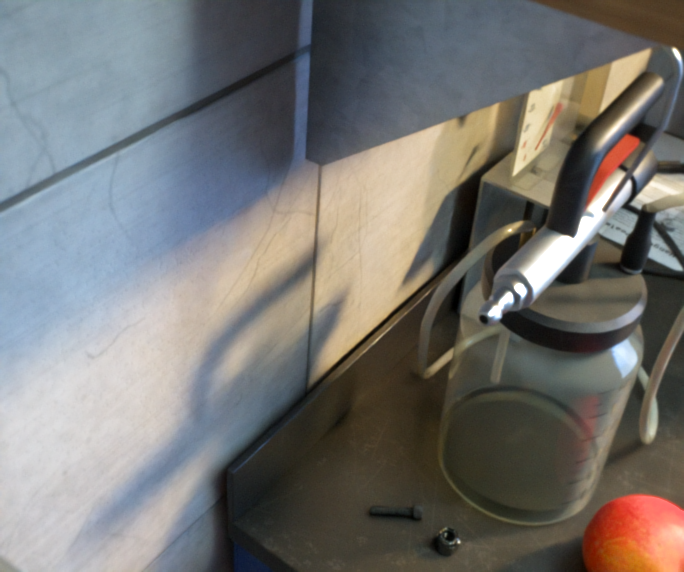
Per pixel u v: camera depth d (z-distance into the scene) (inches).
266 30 17.75
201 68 16.65
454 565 23.72
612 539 21.71
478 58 16.39
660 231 35.60
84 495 19.18
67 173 15.12
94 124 15.06
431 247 29.26
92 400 18.08
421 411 27.81
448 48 16.69
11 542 17.83
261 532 24.14
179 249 18.38
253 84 18.15
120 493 20.27
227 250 19.80
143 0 14.82
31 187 14.61
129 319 17.99
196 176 17.87
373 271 26.41
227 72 17.30
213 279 19.81
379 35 17.52
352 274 25.36
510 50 15.92
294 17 18.31
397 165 24.87
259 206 20.11
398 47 17.37
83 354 17.28
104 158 15.66
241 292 20.96
